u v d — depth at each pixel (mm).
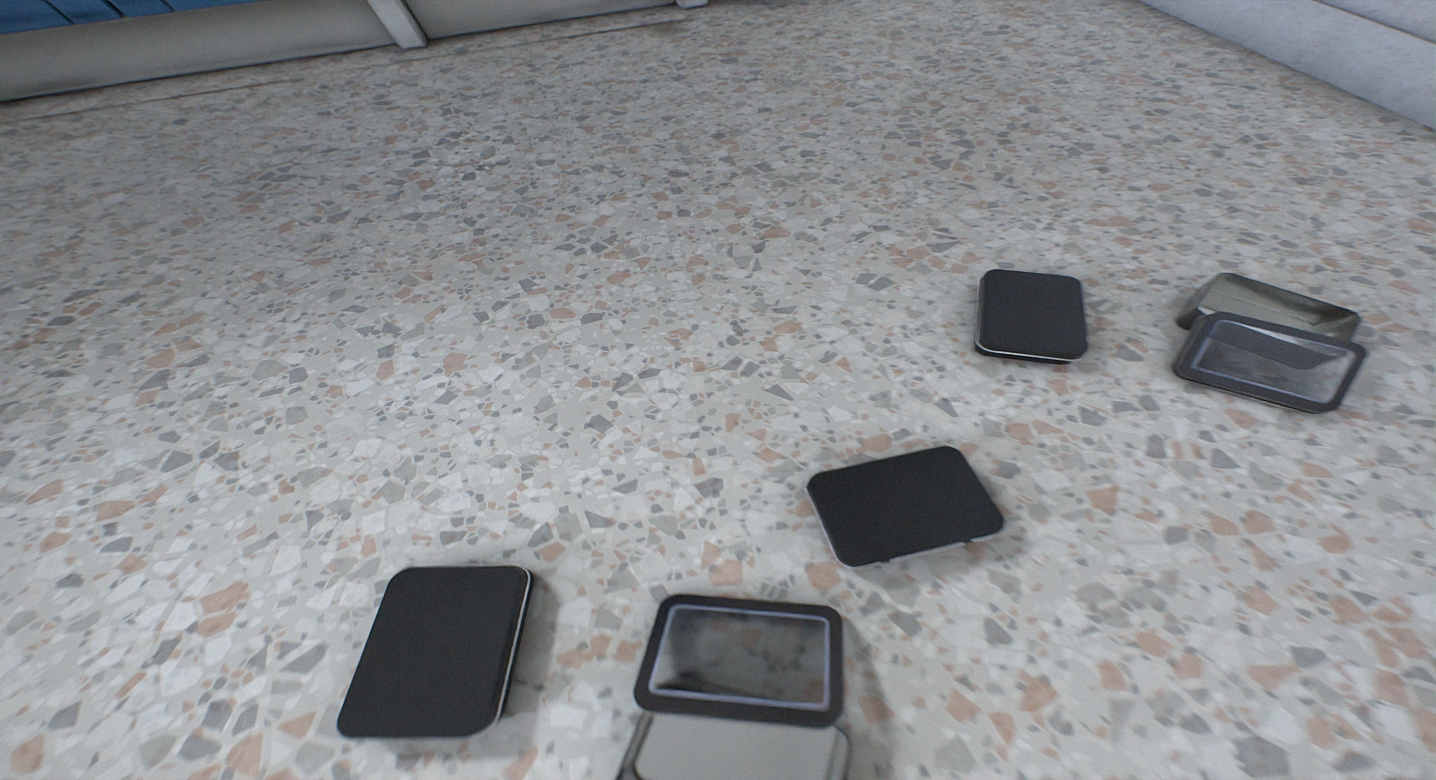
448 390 406
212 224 531
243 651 303
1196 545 325
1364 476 348
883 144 585
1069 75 664
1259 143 569
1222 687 282
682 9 808
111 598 322
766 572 322
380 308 458
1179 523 333
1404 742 266
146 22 657
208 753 276
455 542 337
